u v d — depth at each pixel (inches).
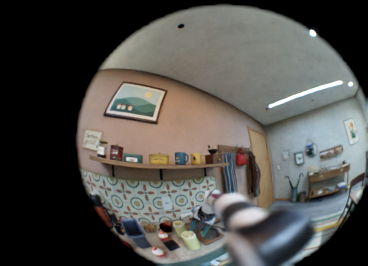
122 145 15.56
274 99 54.97
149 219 13.10
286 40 10.67
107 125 11.22
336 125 41.50
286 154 82.26
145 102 22.71
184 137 32.64
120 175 12.74
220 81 39.55
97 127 7.36
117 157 10.11
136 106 19.99
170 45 13.73
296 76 30.54
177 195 23.81
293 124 80.18
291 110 68.50
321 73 19.27
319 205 31.53
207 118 43.59
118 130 14.85
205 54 22.77
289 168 78.19
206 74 33.95
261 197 60.77
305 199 54.15
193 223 9.85
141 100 21.46
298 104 57.83
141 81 21.05
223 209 3.70
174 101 32.49
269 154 93.71
